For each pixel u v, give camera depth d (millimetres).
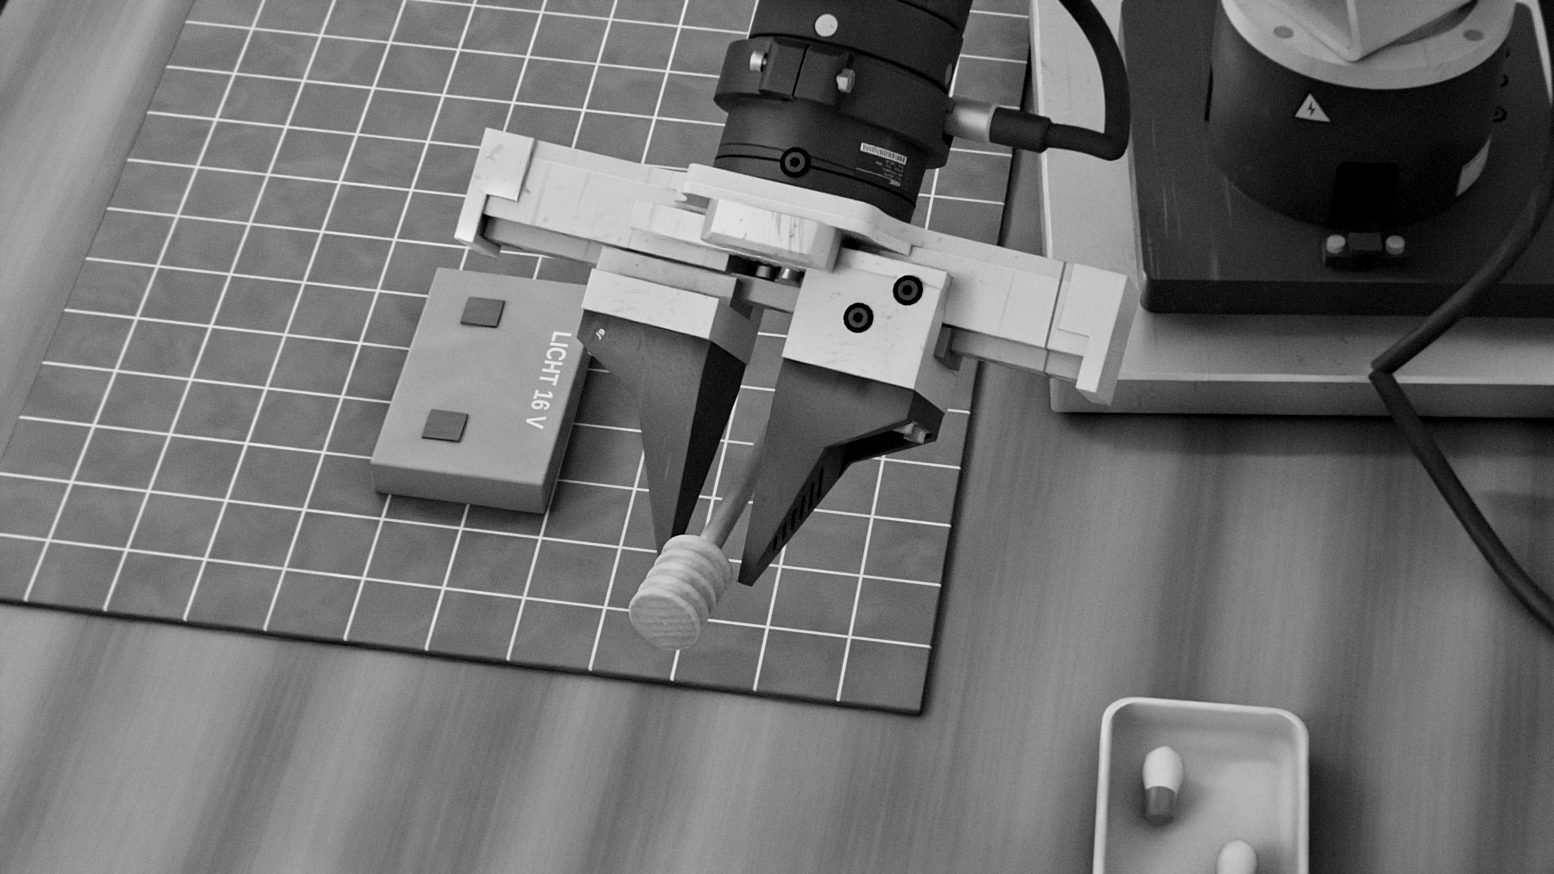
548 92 1274
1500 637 1105
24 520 1132
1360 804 1060
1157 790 1047
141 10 1310
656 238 994
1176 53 1239
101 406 1167
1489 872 1043
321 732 1078
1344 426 1167
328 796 1061
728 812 1058
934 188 1241
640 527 1131
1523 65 1236
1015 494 1146
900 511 1136
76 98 1276
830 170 966
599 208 1000
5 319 1199
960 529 1135
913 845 1049
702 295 976
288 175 1244
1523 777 1068
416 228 1226
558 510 1136
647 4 1308
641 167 998
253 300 1201
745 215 964
